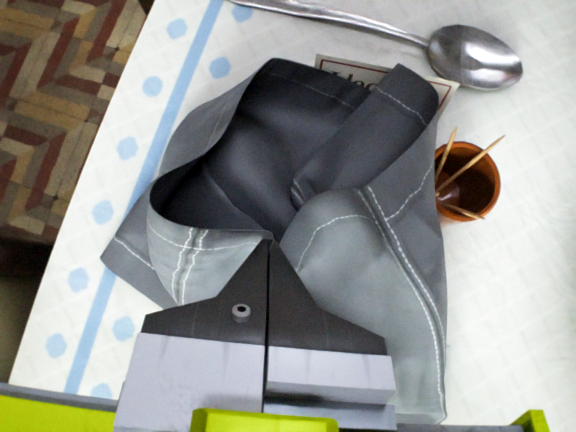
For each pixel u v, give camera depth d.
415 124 0.209
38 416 0.112
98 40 1.060
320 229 0.200
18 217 1.002
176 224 0.169
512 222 0.253
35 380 0.238
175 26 0.265
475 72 0.263
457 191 0.249
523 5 0.271
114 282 0.246
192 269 0.199
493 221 0.253
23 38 1.059
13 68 1.049
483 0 0.271
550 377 0.242
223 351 0.124
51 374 0.239
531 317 0.246
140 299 0.245
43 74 1.047
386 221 0.169
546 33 0.269
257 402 0.115
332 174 0.227
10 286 0.258
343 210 0.190
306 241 0.196
